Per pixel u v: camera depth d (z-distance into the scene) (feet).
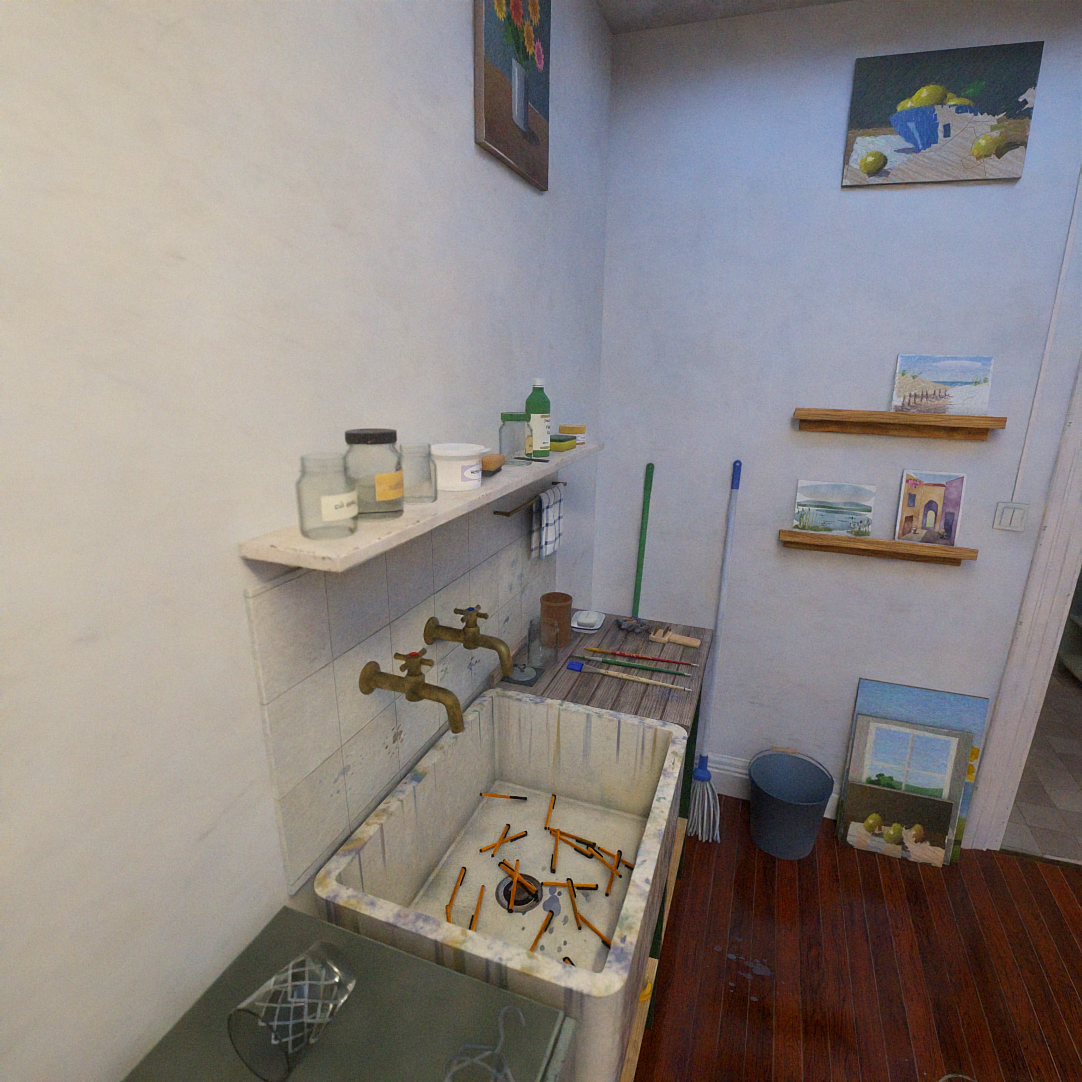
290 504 2.645
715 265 6.387
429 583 3.797
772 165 5.968
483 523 4.446
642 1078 4.657
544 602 5.261
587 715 4.366
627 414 7.120
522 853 4.083
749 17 5.700
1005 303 5.611
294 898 2.945
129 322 1.882
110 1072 2.070
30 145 1.561
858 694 6.958
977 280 5.641
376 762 3.446
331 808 3.092
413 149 3.181
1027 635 6.202
